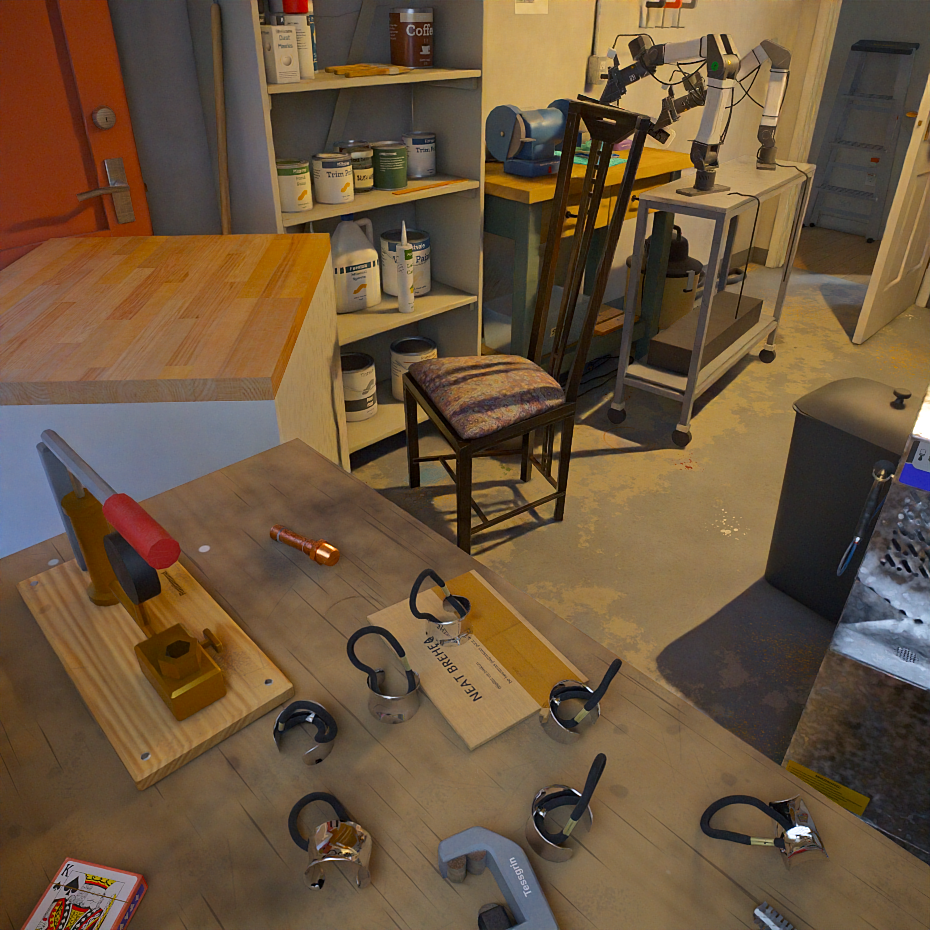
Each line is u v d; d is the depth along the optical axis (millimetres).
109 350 1133
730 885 498
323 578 765
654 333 3253
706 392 3066
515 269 2532
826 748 1380
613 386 3107
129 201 1764
